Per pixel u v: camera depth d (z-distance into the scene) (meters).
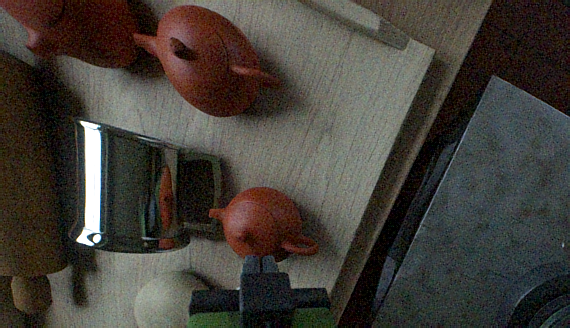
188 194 0.332
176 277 0.343
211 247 0.357
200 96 0.239
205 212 0.340
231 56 0.229
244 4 0.256
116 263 0.378
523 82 0.930
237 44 0.231
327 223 0.335
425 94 0.293
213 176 0.307
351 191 0.319
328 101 0.285
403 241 0.955
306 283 0.366
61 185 0.340
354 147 0.301
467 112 0.397
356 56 0.267
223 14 0.260
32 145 0.296
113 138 0.232
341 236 0.339
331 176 0.314
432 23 0.267
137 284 0.389
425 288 0.417
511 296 0.389
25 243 0.326
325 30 0.259
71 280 0.395
